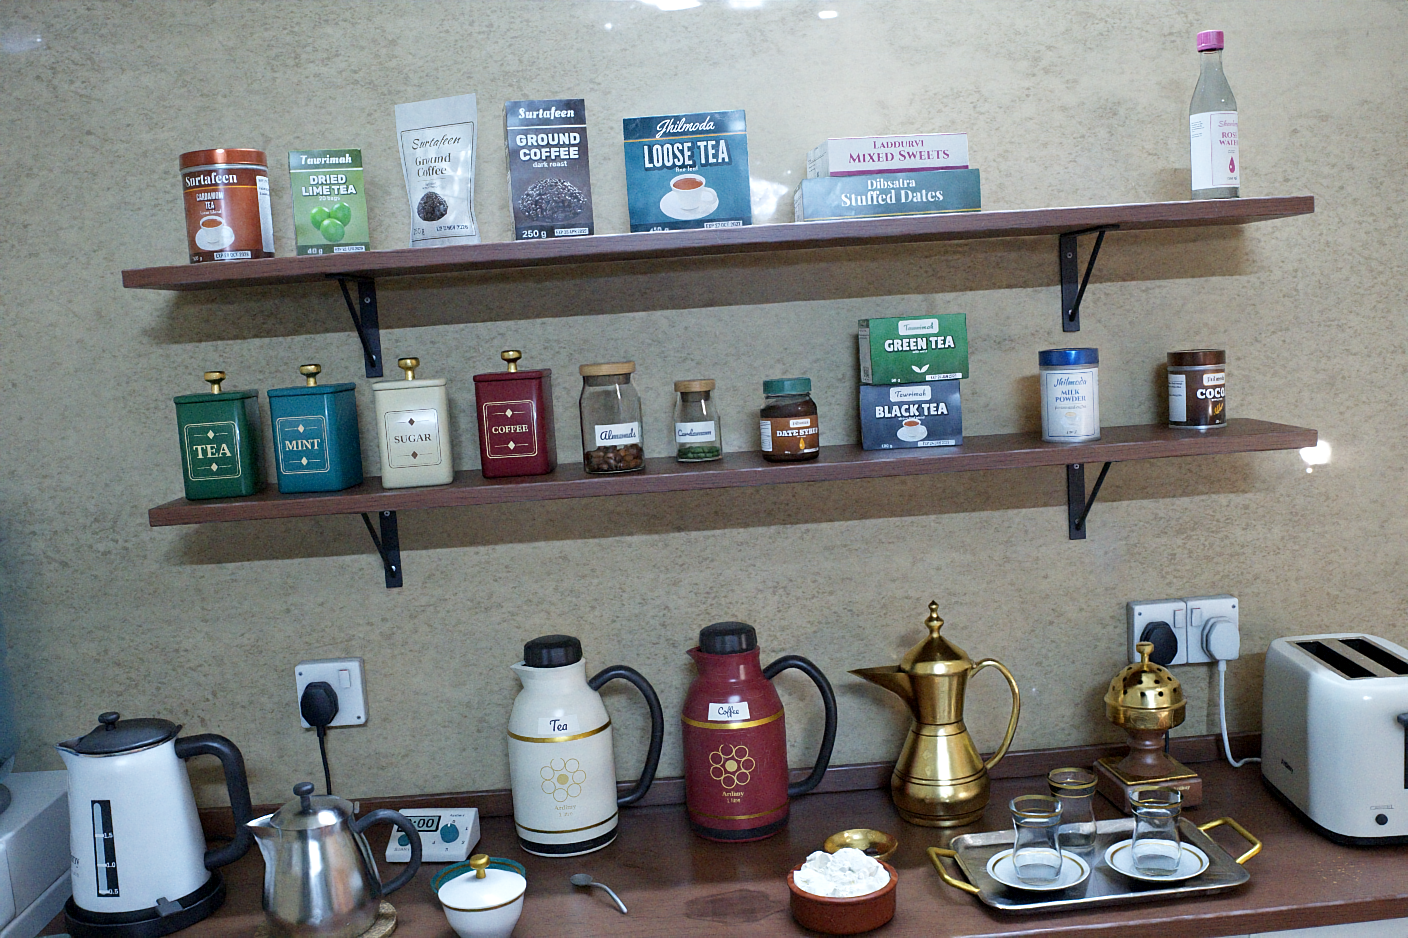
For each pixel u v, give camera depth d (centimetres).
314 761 176.0
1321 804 148.9
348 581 173.1
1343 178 170.8
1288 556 176.9
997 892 141.8
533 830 159.9
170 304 167.9
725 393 171.7
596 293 169.5
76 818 144.2
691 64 166.3
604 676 162.9
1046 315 171.8
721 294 170.1
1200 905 135.6
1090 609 176.9
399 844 161.6
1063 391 156.9
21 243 166.2
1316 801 149.9
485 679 175.3
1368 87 169.4
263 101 165.1
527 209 152.7
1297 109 169.5
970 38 167.1
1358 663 152.9
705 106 167.0
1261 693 179.2
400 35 164.7
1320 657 163.1
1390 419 175.1
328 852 137.5
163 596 172.5
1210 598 175.1
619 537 173.5
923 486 174.0
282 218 167.0
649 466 161.3
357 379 169.9
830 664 176.6
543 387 159.1
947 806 160.0
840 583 175.3
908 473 153.5
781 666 162.6
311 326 168.8
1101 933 133.2
